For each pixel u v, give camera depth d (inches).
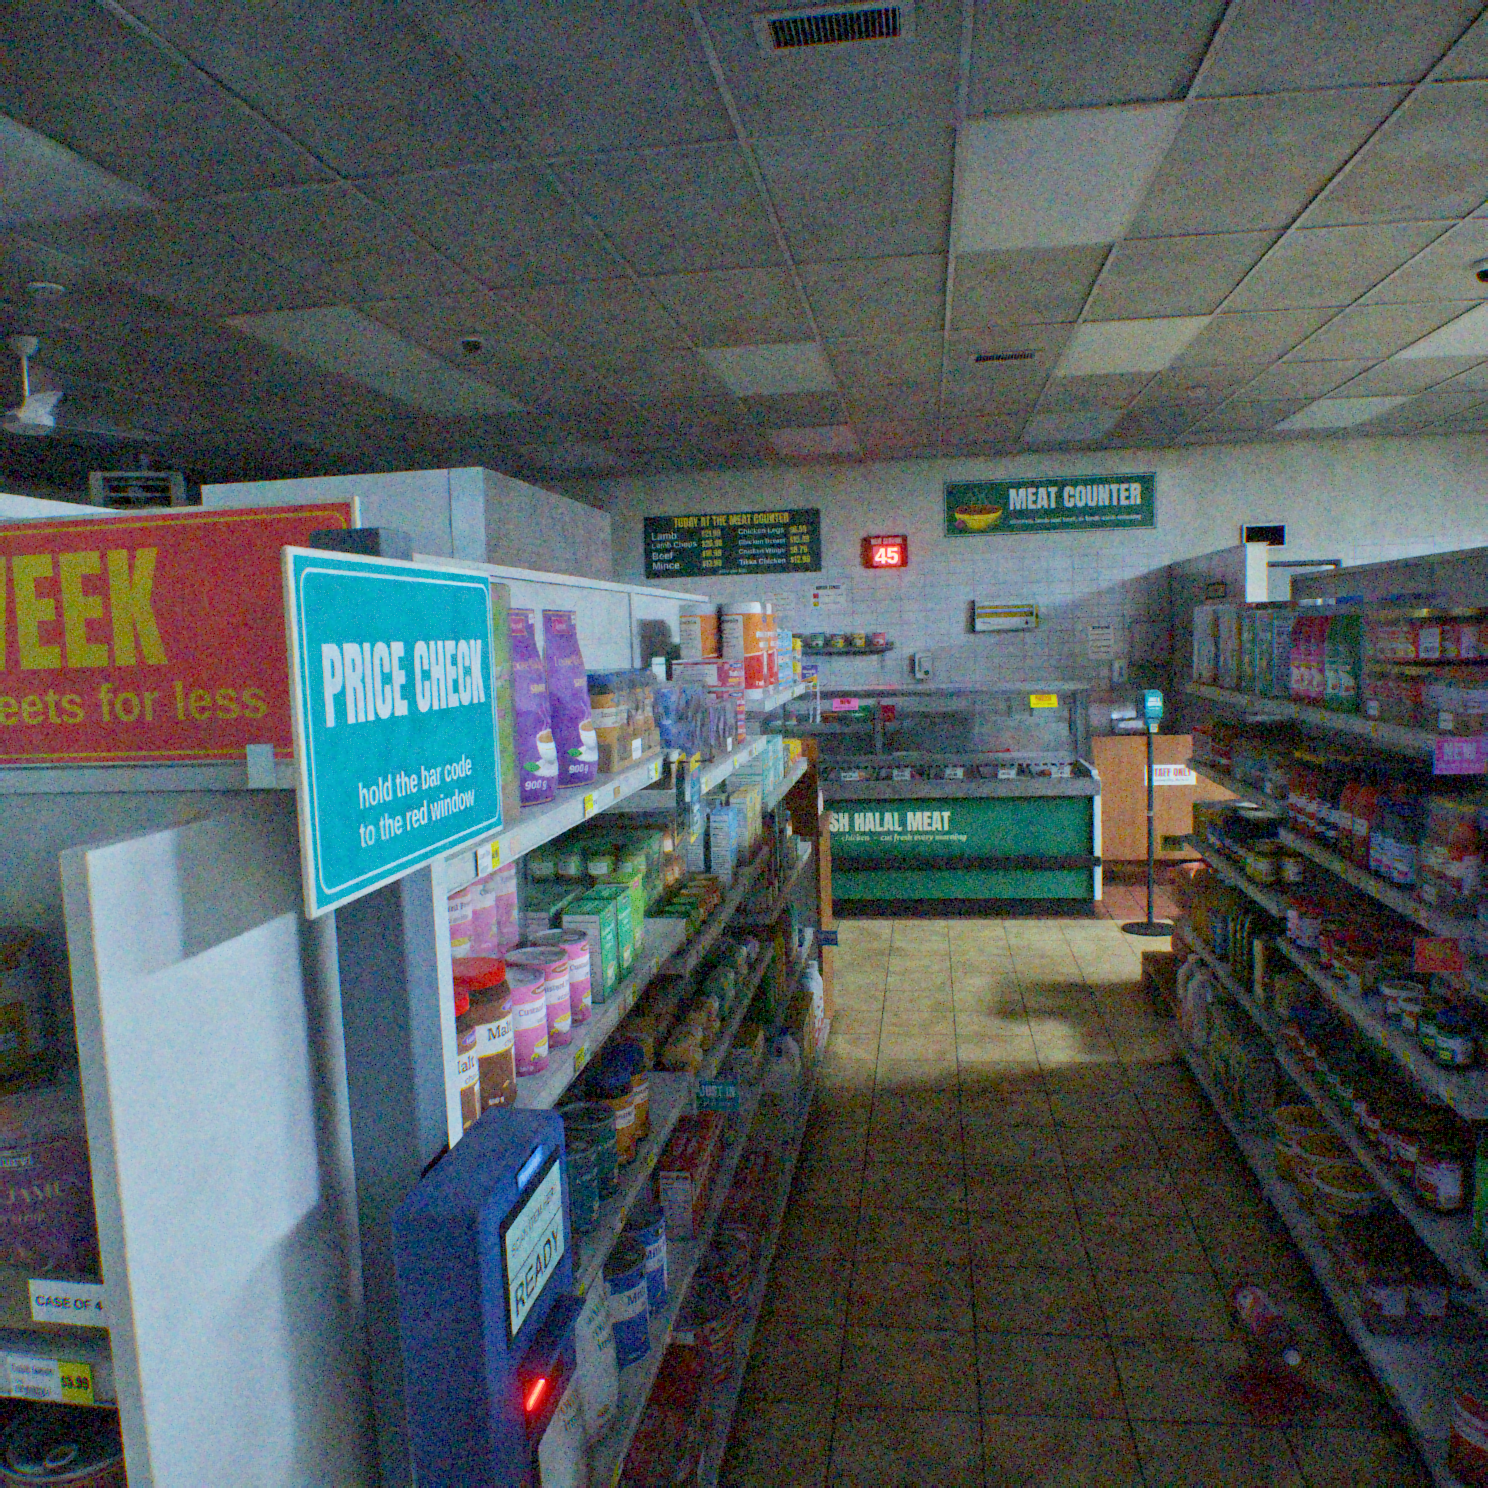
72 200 141.69
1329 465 371.62
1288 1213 119.84
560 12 104.90
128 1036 24.29
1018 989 216.24
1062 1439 94.95
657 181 145.79
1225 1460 91.43
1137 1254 123.08
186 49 107.97
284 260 169.32
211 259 167.19
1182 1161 144.14
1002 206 157.55
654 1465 71.74
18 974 37.84
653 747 83.70
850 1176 143.99
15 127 120.99
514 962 60.76
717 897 106.49
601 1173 69.51
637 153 136.31
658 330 217.66
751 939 129.91
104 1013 23.60
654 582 407.75
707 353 235.55
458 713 33.58
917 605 395.22
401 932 30.49
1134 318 218.92
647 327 215.22
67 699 41.05
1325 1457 91.05
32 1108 33.10
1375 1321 98.13
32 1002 38.40
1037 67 118.56
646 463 383.27
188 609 40.02
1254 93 124.96
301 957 31.21
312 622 25.61
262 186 141.95
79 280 173.32
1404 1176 95.87
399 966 30.59
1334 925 115.00
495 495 97.66
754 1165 122.51
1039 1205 134.71
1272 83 122.77
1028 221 163.74
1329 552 374.19
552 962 60.86
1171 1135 151.69
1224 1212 131.03
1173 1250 123.51
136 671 40.54
